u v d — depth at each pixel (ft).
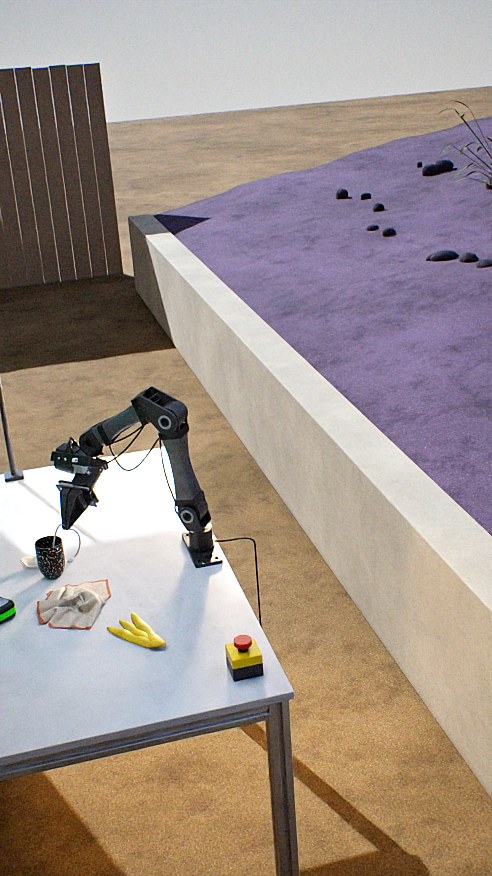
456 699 10.446
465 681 10.141
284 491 16.031
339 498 13.264
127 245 34.938
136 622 8.098
